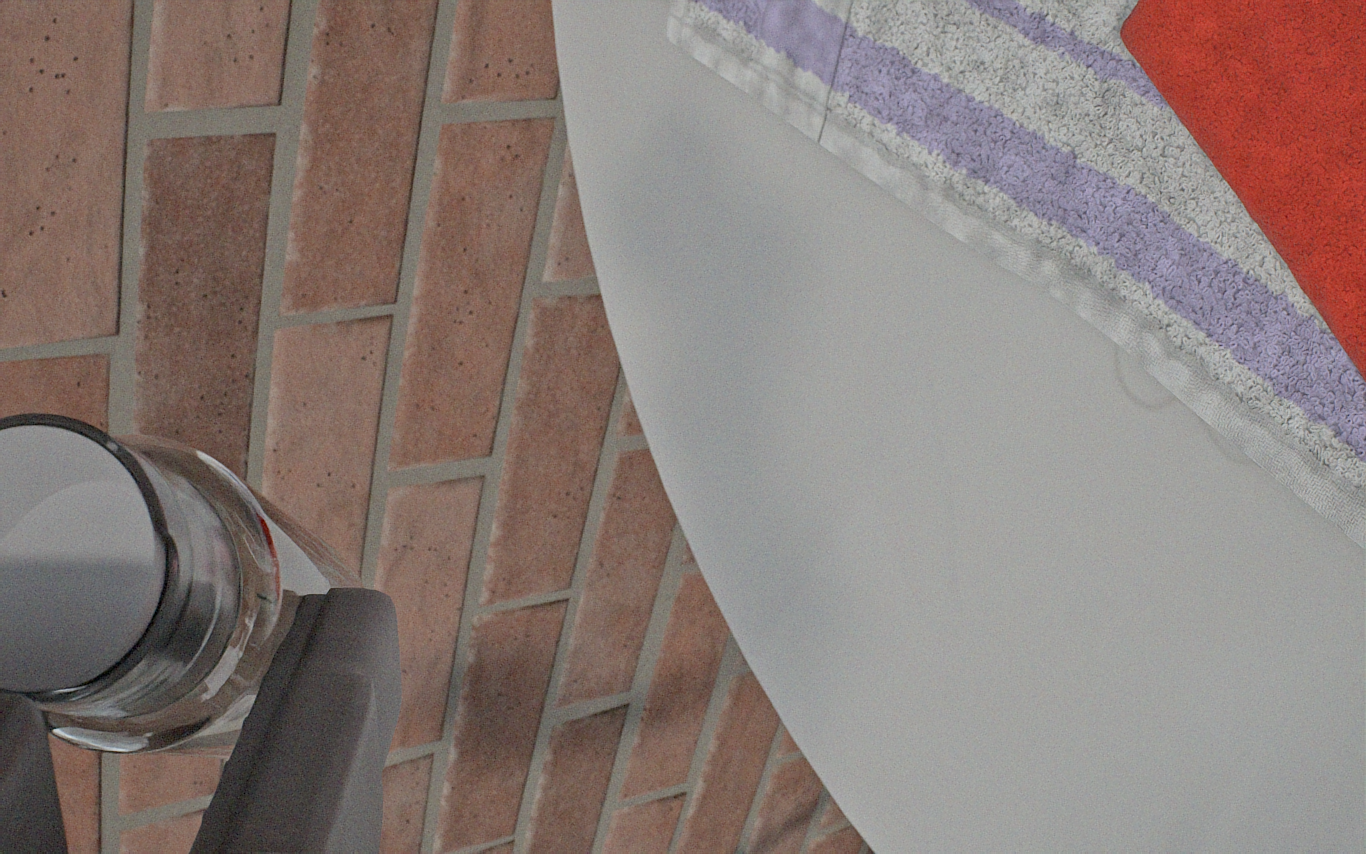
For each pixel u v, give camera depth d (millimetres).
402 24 787
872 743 528
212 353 833
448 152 843
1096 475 435
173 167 765
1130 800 438
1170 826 427
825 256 516
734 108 545
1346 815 380
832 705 543
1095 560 439
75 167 736
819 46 499
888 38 472
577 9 617
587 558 1071
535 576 1050
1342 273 346
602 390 991
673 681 1191
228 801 153
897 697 515
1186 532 412
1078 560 444
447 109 830
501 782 1148
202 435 857
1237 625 401
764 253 542
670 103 575
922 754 508
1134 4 397
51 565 149
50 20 693
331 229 829
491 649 1066
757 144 537
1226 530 401
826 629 540
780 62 515
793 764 1337
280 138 789
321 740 162
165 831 1000
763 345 549
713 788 1292
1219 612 406
